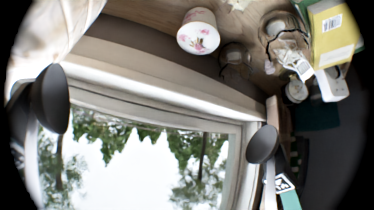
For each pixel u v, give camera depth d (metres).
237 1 0.086
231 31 0.187
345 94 0.093
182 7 0.151
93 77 0.139
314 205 0.278
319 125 0.500
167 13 0.164
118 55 0.153
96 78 0.143
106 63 0.124
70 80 0.144
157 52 0.207
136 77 0.145
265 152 0.075
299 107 0.688
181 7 0.151
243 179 0.317
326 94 0.141
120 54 0.155
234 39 0.206
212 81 0.250
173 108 0.257
